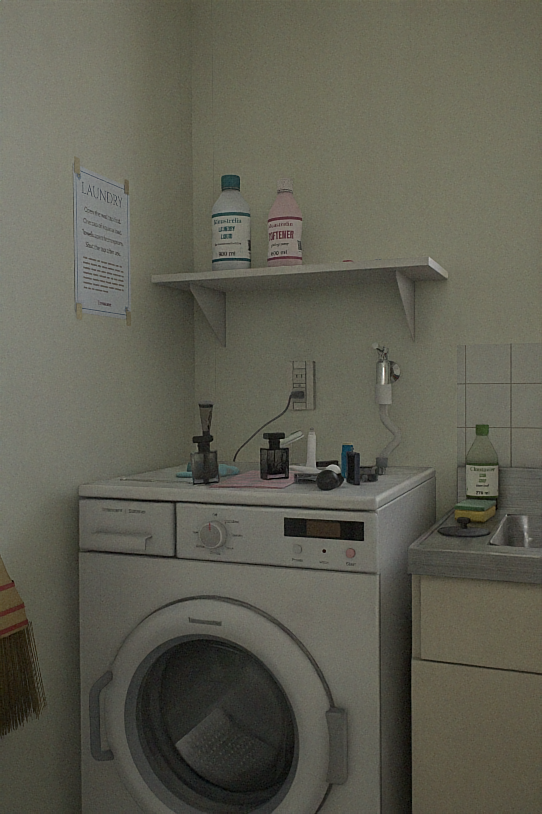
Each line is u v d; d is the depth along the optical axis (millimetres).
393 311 1901
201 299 1929
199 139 2076
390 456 1913
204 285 1921
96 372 1681
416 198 1874
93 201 1666
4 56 1417
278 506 1411
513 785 1310
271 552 1396
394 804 1447
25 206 1469
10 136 1432
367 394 1930
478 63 1815
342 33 1929
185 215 2049
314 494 1373
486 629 1319
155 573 1487
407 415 1895
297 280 1845
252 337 2037
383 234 1905
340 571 1360
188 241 2065
